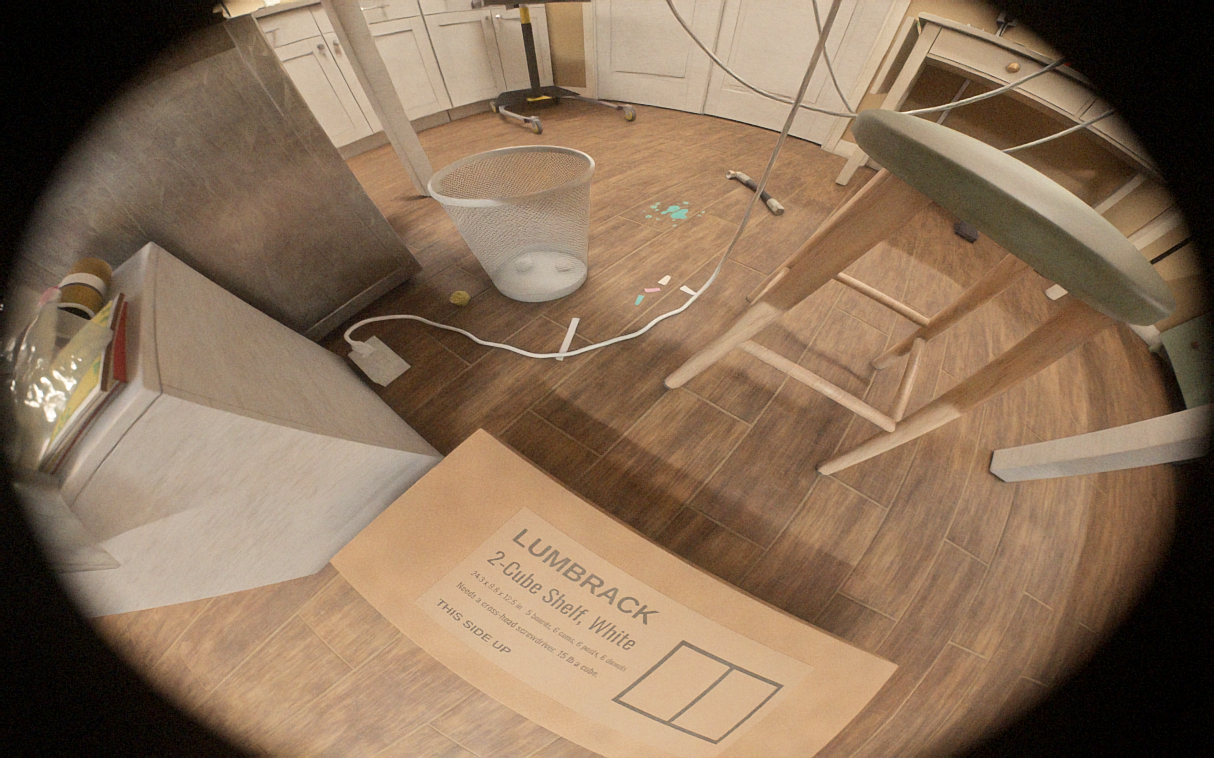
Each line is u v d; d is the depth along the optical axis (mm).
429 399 515
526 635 253
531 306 614
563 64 1371
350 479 303
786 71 934
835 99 942
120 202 152
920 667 257
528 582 284
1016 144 596
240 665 239
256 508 206
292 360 327
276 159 272
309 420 237
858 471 444
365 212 439
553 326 589
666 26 930
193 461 139
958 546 361
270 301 411
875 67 684
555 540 309
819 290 643
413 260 592
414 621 254
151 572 120
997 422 473
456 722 246
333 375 414
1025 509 374
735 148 1081
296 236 378
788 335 579
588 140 1096
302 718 206
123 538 98
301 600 328
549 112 1388
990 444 450
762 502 427
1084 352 572
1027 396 501
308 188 338
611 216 774
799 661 226
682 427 490
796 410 501
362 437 298
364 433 313
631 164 955
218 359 184
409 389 524
